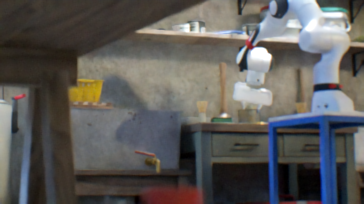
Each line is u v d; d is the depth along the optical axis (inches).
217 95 198.46
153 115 169.12
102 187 163.56
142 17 57.64
